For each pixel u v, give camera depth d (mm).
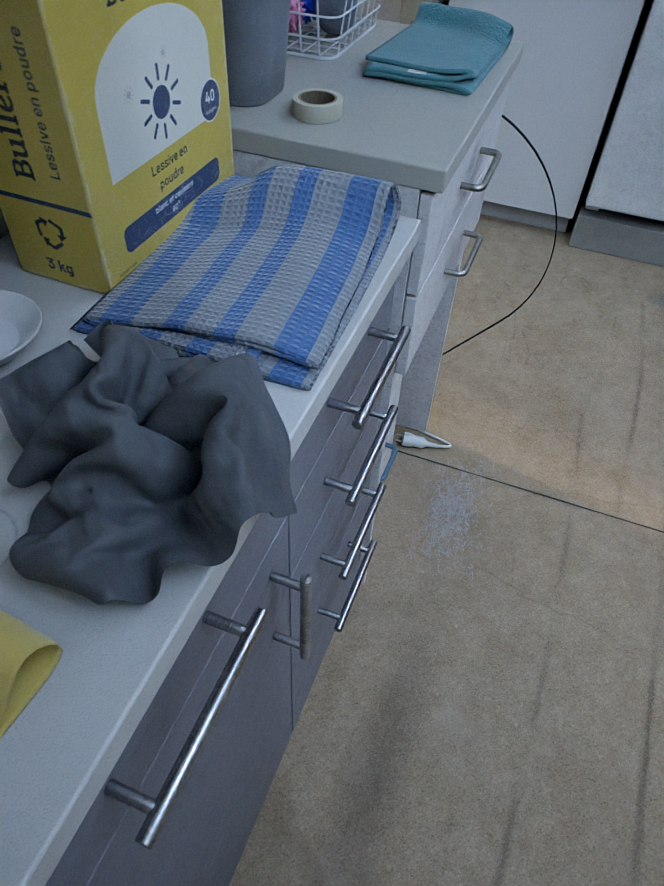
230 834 845
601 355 1942
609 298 2146
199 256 646
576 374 1878
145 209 627
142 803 406
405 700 1222
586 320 2058
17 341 559
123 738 365
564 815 1100
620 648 1308
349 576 1193
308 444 638
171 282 615
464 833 1076
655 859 1061
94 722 355
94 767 341
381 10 2582
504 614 1350
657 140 2010
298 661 946
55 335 579
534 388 1831
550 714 1214
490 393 1810
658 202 2129
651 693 1248
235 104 814
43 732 351
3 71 494
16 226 604
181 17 590
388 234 706
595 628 1336
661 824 1096
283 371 546
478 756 1159
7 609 399
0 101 514
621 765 1157
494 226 2440
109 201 575
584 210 2299
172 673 467
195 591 412
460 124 806
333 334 574
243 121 788
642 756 1169
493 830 1081
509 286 2172
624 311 2099
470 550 1455
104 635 390
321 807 1095
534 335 1996
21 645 351
